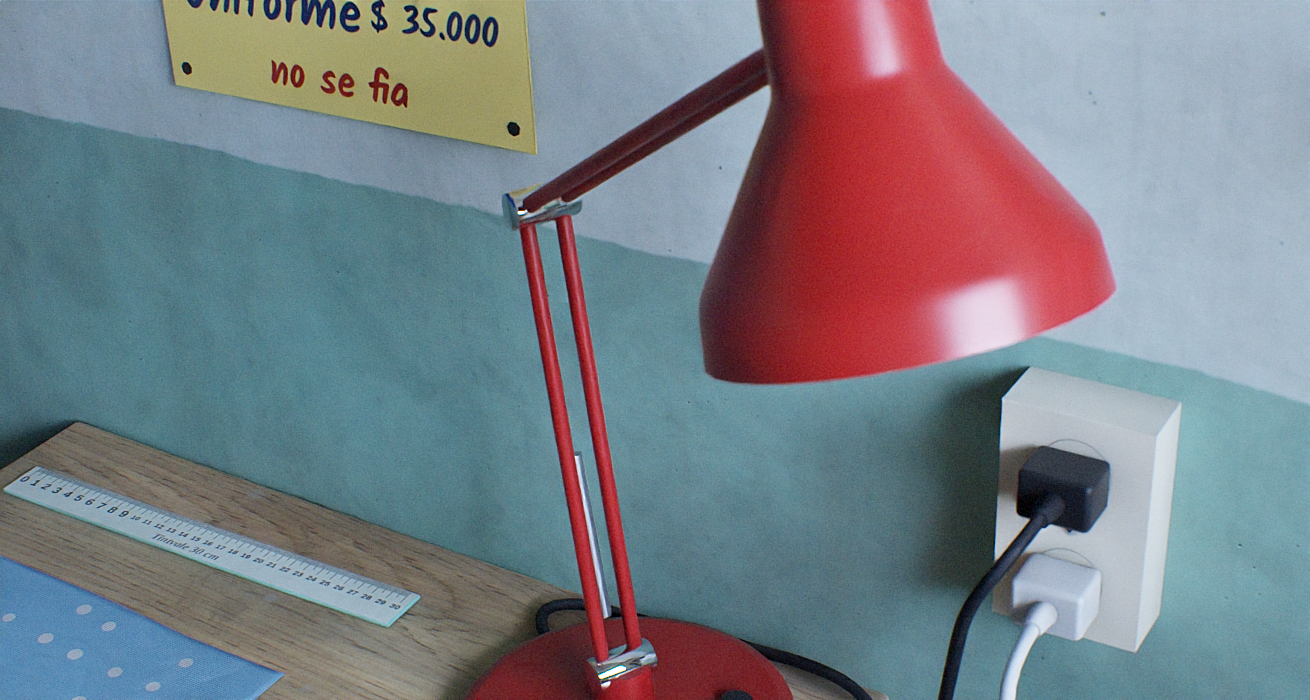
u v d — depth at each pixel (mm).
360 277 1053
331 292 1071
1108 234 791
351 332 1077
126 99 1096
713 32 854
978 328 552
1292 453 788
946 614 930
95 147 1131
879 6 575
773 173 586
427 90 959
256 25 1004
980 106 590
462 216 990
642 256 936
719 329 590
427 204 1000
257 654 1023
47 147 1158
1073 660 899
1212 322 782
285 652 1024
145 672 1011
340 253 1053
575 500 891
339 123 1008
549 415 1018
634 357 968
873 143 569
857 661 976
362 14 960
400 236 1021
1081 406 808
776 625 996
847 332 556
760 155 596
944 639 938
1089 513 788
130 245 1153
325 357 1098
